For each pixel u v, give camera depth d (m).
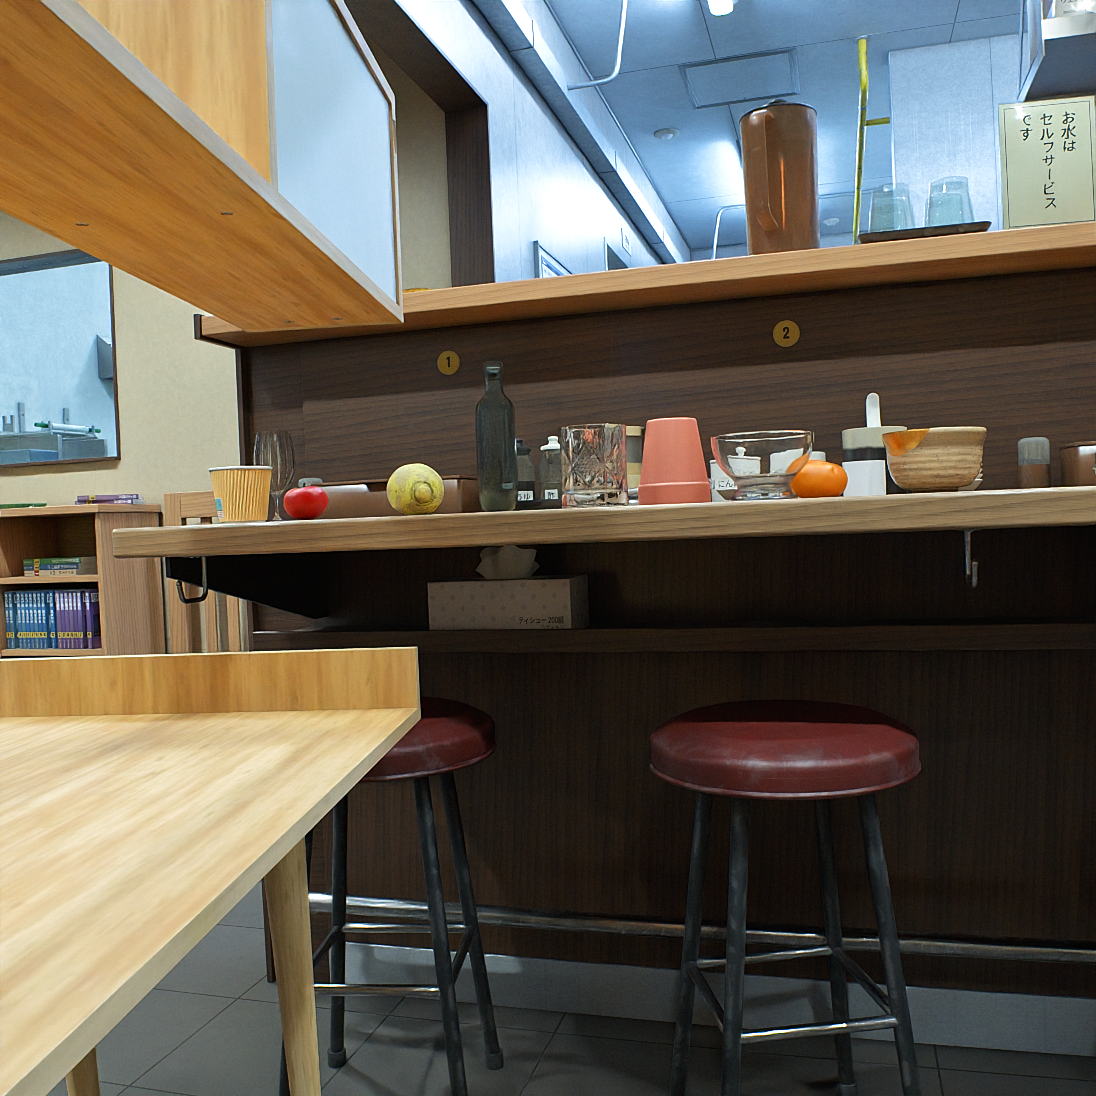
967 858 1.554
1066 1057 1.511
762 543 1.623
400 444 1.790
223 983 1.896
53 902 0.573
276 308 1.050
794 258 1.473
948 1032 1.566
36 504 3.173
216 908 0.575
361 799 1.833
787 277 1.494
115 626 3.006
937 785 1.563
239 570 1.568
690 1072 1.528
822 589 1.600
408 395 1.783
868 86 4.378
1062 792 1.514
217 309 1.042
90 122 0.555
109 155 0.605
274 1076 1.561
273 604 1.659
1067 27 1.612
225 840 0.681
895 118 4.046
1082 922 1.511
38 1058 0.398
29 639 3.074
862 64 3.916
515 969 1.759
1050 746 1.516
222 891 0.584
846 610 1.591
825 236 6.761
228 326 1.732
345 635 1.609
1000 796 1.538
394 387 1.790
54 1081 0.405
